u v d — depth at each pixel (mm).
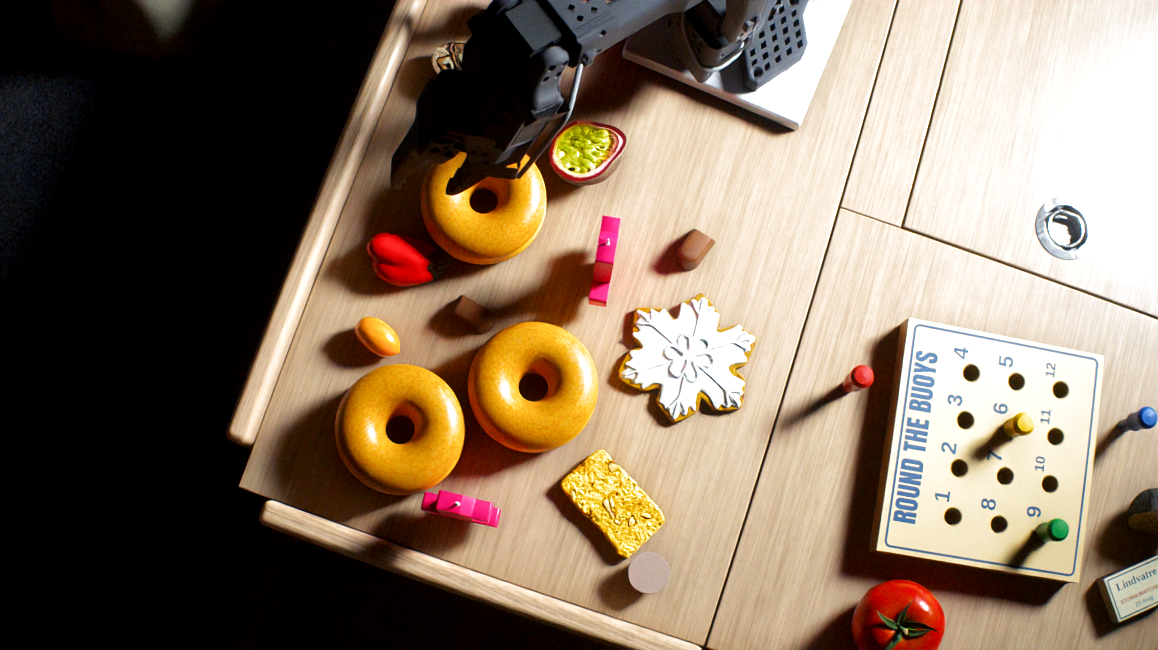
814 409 954
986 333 946
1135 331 977
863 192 991
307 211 1242
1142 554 940
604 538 929
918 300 974
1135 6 1036
